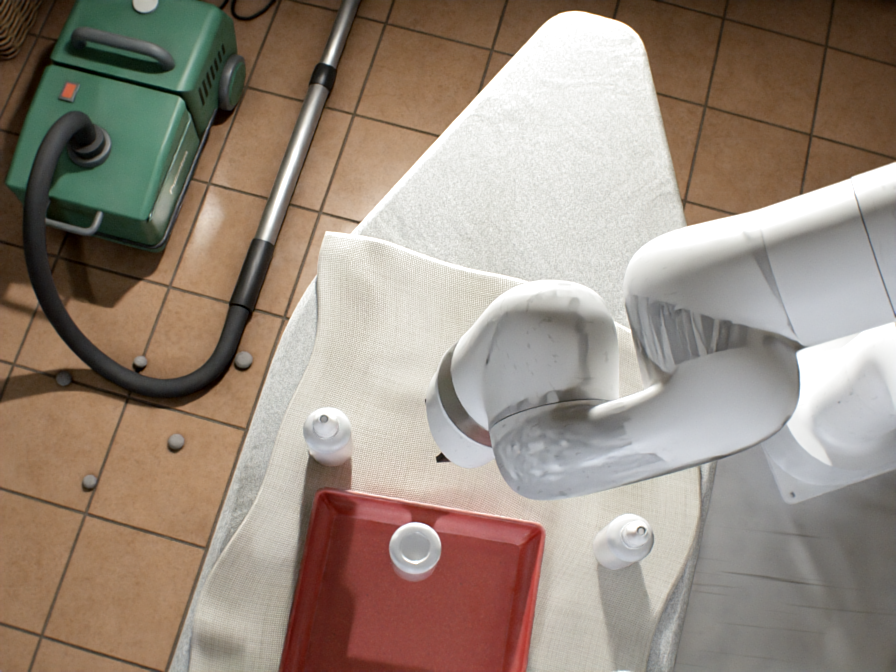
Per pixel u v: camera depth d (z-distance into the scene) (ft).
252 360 6.083
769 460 3.412
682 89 6.717
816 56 6.836
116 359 6.051
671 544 2.968
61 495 5.810
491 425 2.077
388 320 3.132
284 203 6.260
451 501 2.980
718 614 3.277
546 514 2.982
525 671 2.739
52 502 5.800
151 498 5.828
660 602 2.917
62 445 5.893
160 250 6.127
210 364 5.956
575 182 3.291
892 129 6.700
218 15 5.965
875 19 6.946
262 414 3.040
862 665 3.245
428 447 3.025
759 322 1.874
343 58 6.684
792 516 3.377
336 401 3.054
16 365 6.025
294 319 3.131
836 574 3.327
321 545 2.874
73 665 5.548
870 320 1.861
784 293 1.853
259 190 6.394
